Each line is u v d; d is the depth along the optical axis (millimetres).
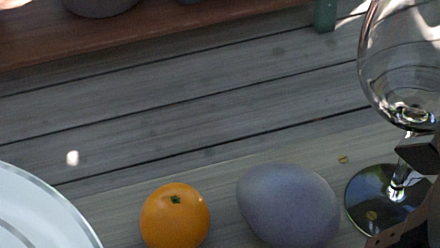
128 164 1565
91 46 1619
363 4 1854
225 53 1765
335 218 479
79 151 1594
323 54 1748
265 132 1611
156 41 1803
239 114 1640
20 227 257
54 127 1640
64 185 1537
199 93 1686
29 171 1565
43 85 1726
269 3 1679
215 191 548
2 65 1590
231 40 1793
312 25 1822
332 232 480
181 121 1635
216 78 1714
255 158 566
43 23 1671
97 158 1579
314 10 1775
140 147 1593
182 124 1629
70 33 1645
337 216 481
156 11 1679
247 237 521
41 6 1709
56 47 1618
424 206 281
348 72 1706
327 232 476
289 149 570
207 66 1740
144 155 1579
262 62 1740
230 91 1685
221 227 527
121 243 523
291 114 1633
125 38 1629
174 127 1625
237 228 526
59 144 1609
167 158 1570
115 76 1733
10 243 256
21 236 256
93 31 1646
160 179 557
